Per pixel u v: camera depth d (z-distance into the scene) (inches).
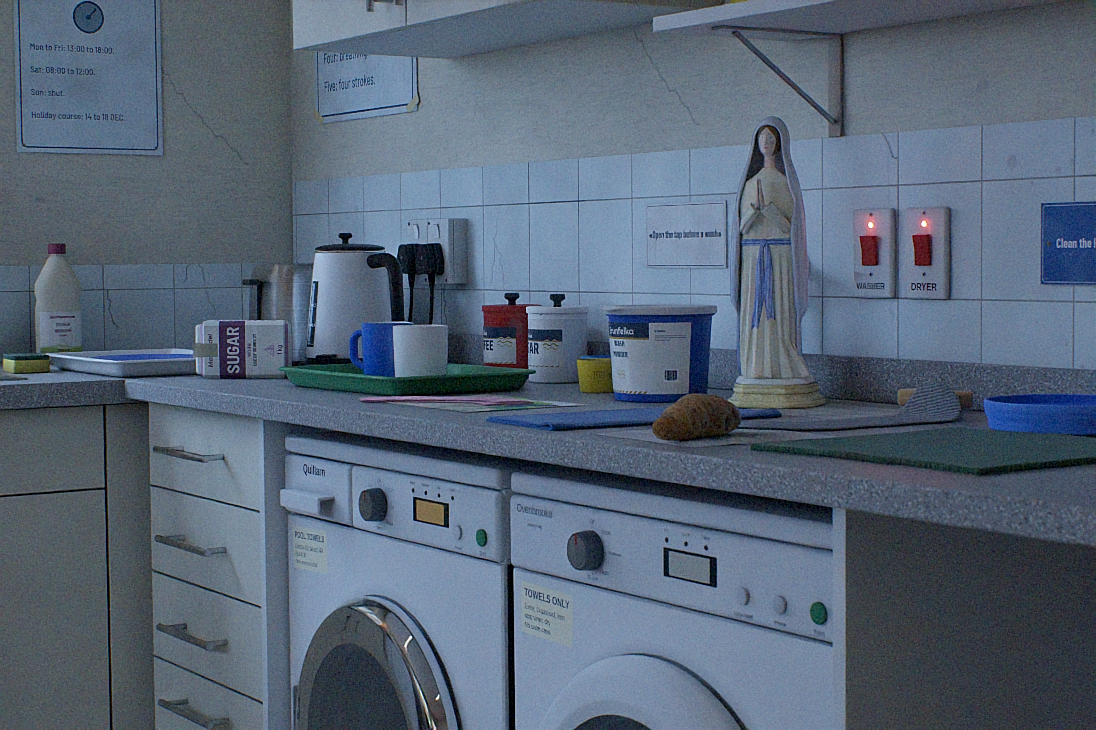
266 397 109.92
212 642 118.28
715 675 79.88
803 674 75.25
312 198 157.46
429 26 119.07
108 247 152.11
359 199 150.71
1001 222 95.06
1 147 147.13
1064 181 91.64
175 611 125.59
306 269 135.67
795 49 107.43
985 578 75.13
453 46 130.59
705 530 79.92
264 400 109.45
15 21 147.13
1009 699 76.14
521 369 115.04
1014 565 75.99
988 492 63.79
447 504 97.13
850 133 103.96
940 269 98.04
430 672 98.01
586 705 84.62
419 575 100.34
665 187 117.75
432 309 137.51
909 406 92.03
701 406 82.30
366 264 127.27
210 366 126.93
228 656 118.81
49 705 127.30
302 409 105.44
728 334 113.19
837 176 104.84
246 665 116.63
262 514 113.01
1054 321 92.48
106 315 152.18
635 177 120.28
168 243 154.85
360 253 127.17
